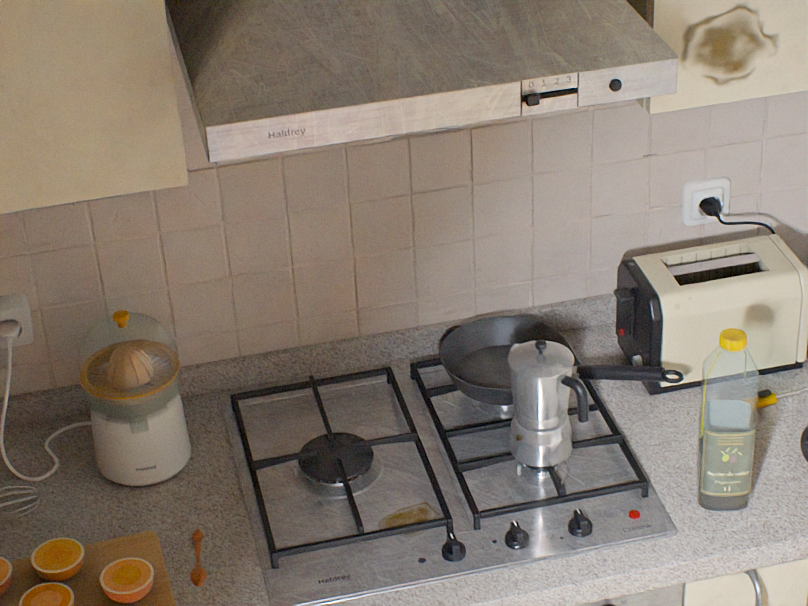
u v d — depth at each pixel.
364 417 2.623
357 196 2.601
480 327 2.684
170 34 2.394
